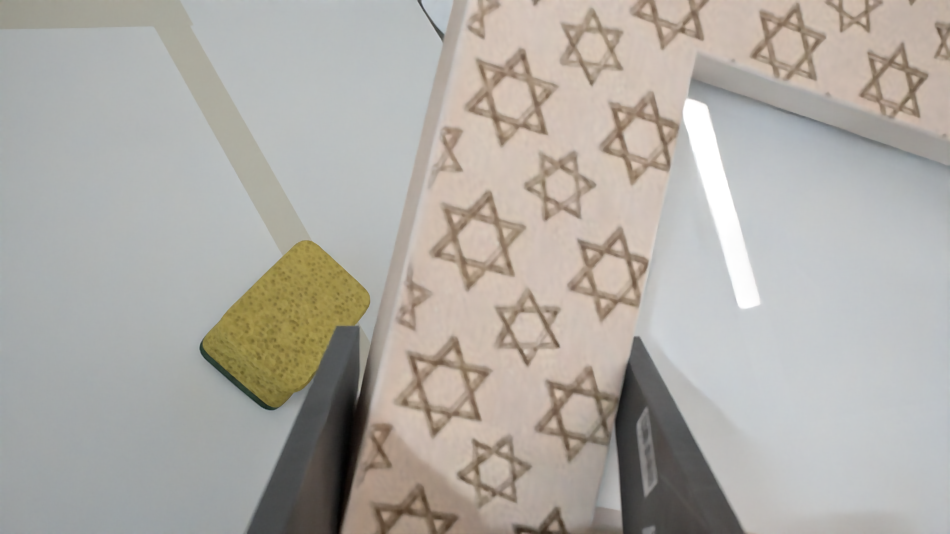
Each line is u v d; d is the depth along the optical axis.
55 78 0.465
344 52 0.645
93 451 0.379
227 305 0.464
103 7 0.512
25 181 0.423
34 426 0.368
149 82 0.506
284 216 0.522
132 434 0.394
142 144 0.480
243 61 0.568
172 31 0.539
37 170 0.430
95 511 0.367
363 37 0.670
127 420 0.396
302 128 0.573
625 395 0.131
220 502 0.406
